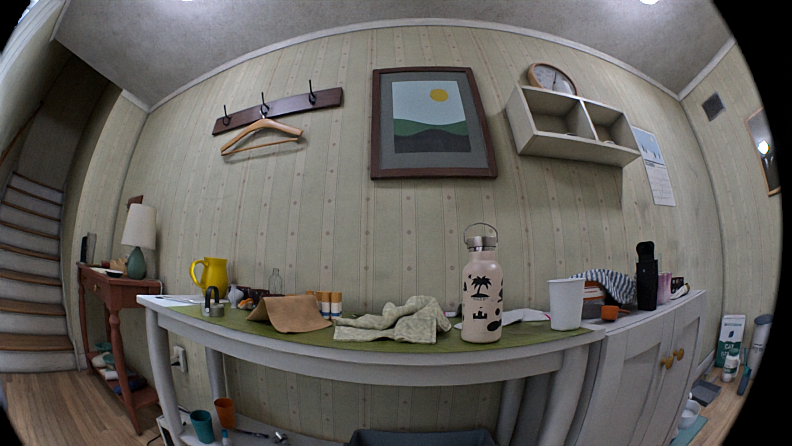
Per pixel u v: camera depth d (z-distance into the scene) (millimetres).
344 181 776
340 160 794
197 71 1073
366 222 736
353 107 834
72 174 1013
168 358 446
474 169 687
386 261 703
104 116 924
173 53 846
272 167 840
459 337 368
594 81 688
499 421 485
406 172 720
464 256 667
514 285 623
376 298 686
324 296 530
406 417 591
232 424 518
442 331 421
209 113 1011
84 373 502
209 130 975
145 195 1009
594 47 684
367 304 686
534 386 472
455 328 438
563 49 750
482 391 571
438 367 330
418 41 869
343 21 919
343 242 735
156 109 1229
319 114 854
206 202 875
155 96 1148
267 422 648
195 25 719
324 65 919
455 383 319
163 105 1207
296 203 790
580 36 667
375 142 759
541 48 769
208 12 671
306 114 866
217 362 649
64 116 859
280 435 513
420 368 334
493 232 665
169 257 867
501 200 678
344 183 774
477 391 574
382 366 345
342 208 758
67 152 1072
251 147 841
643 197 555
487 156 688
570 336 262
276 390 671
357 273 710
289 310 429
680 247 450
